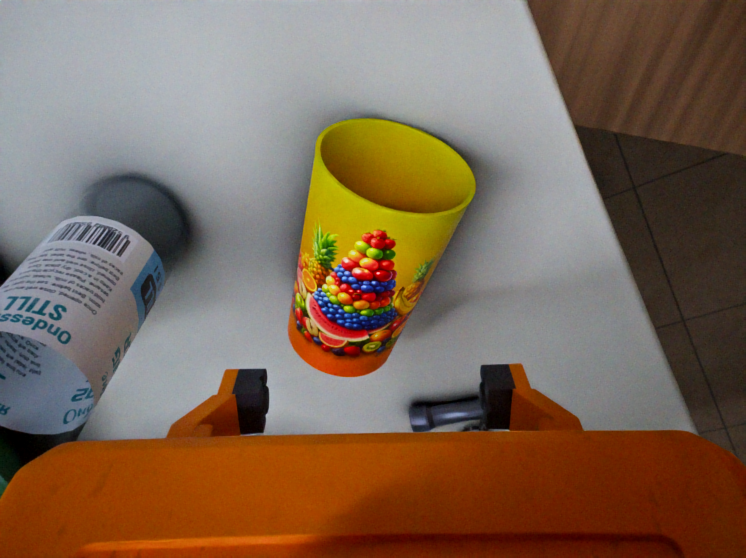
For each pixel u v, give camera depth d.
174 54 0.351
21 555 0.167
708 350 1.394
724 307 1.328
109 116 0.375
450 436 0.199
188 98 0.364
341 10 0.330
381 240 0.312
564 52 0.506
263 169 0.385
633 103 0.524
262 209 0.401
